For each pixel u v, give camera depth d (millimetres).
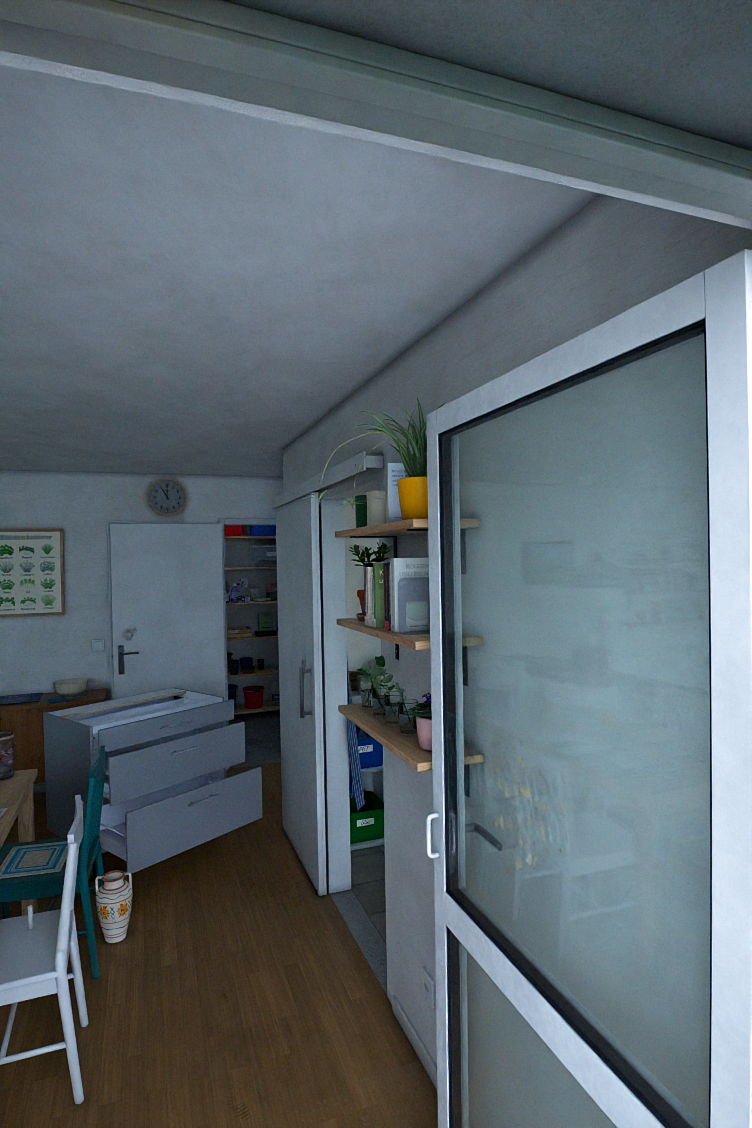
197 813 3514
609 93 514
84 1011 2331
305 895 3252
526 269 1481
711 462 786
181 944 2843
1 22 409
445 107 487
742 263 737
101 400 2744
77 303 1710
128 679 4831
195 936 2904
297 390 2653
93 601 4909
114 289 1629
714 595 787
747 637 744
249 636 6883
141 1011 2412
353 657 4154
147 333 1951
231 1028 2319
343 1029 2306
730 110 534
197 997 2490
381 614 1993
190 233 1358
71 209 1251
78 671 4873
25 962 2007
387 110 503
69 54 438
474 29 448
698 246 1021
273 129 1031
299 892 3283
